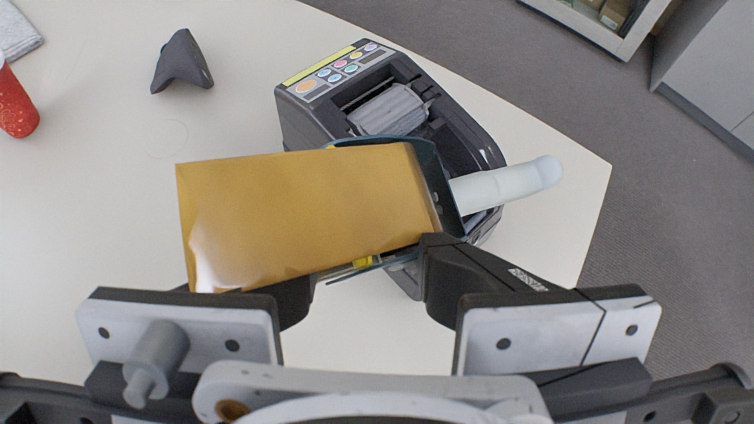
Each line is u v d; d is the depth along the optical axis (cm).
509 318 7.6
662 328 124.8
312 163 13.2
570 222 50.2
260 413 5.2
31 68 50.8
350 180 13.9
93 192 44.0
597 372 7.8
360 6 171.0
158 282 40.9
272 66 54.9
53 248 40.3
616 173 150.0
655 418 7.6
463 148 40.0
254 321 7.4
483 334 7.6
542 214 50.1
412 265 16.0
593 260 132.6
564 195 51.8
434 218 15.9
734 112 152.1
